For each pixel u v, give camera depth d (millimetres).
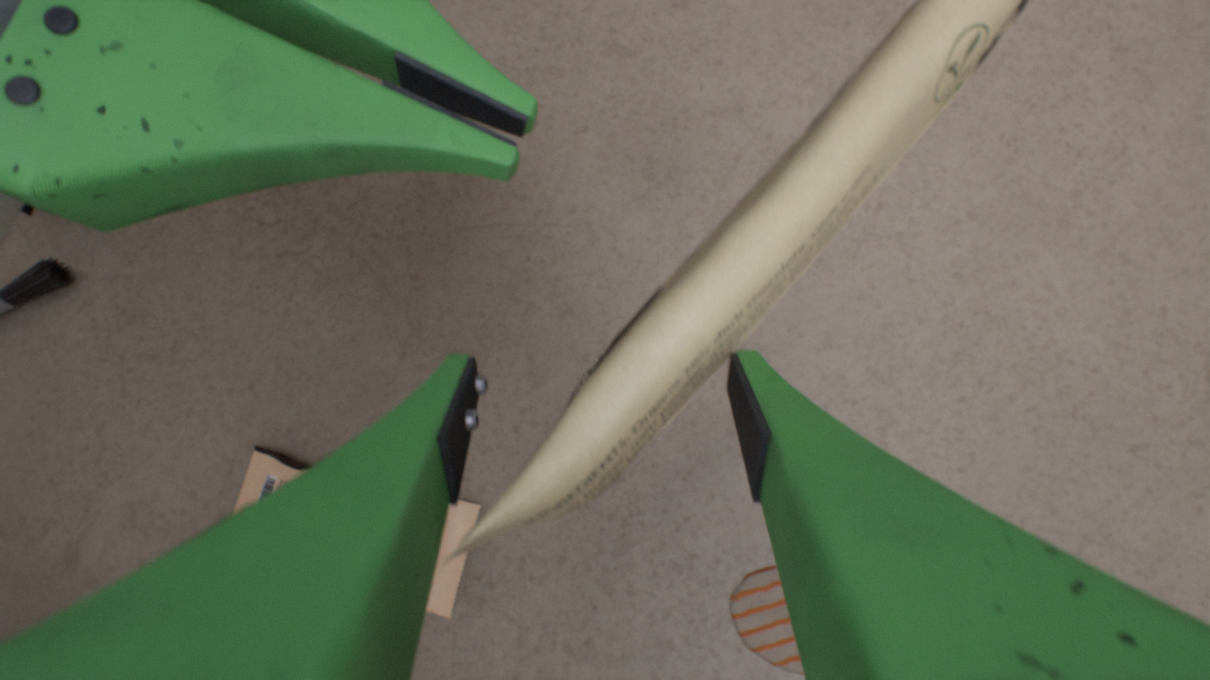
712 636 424
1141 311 438
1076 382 433
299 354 488
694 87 500
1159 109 464
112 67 96
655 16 515
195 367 493
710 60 503
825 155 99
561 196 493
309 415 478
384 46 109
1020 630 58
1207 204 448
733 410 108
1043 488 423
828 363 451
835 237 467
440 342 479
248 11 114
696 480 444
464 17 531
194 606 62
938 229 462
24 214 533
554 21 523
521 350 472
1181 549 408
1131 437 424
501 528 96
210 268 508
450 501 96
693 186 485
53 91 94
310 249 503
